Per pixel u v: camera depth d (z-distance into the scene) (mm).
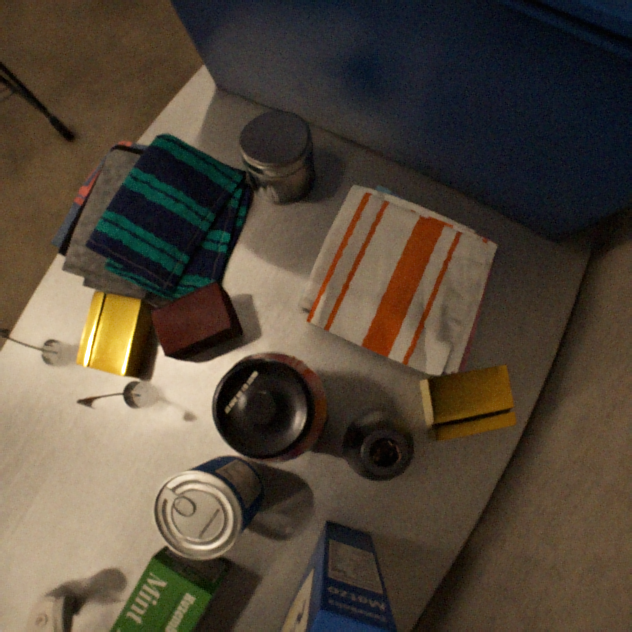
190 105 510
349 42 318
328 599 213
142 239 406
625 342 330
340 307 422
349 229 438
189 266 433
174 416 415
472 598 334
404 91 348
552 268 448
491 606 300
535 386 416
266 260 454
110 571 372
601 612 206
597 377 351
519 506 362
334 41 325
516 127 314
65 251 422
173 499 293
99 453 404
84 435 409
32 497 391
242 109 506
